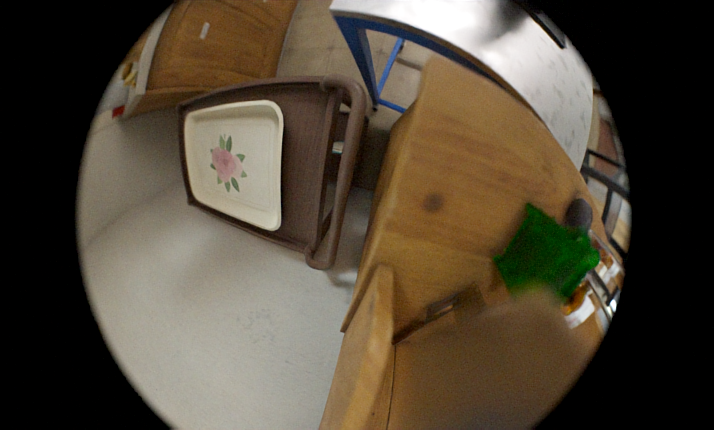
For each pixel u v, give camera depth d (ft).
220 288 0.999
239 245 1.467
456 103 0.275
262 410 0.377
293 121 0.871
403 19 0.255
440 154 0.346
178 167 2.166
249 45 1.244
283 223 1.286
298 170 1.031
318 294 1.257
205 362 0.470
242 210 1.273
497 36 0.169
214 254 1.254
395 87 2.331
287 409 0.440
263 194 1.169
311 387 0.615
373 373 0.271
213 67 0.992
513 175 0.311
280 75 2.448
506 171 0.314
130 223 0.862
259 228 1.376
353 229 2.190
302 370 0.703
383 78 1.821
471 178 0.353
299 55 2.185
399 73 2.171
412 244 0.488
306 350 0.834
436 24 0.237
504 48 0.189
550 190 0.277
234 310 0.901
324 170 0.941
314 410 0.478
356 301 0.700
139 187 1.212
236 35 0.909
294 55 2.186
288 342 0.848
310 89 0.757
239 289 1.067
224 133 0.957
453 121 0.299
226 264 1.218
